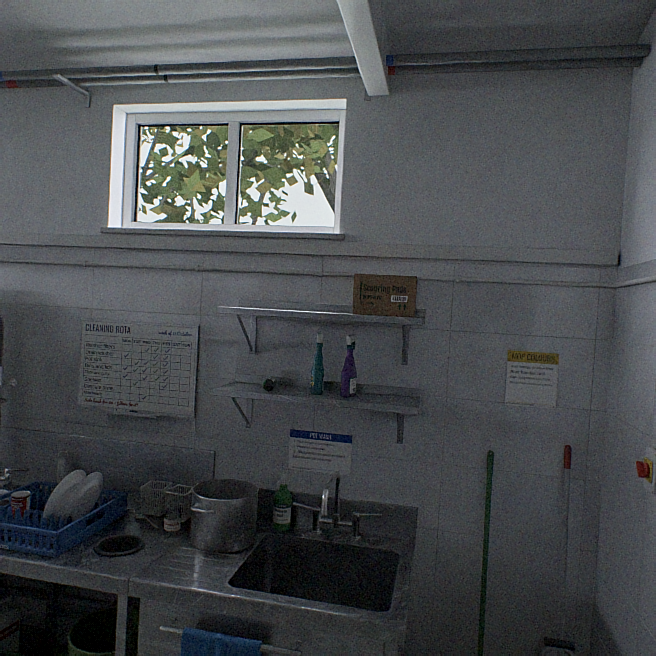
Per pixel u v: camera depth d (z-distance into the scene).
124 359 2.783
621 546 2.052
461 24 2.242
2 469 2.937
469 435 2.447
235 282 2.663
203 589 1.924
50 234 2.832
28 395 2.921
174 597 1.936
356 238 2.540
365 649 1.808
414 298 2.248
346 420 2.563
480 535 2.445
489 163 2.410
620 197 2.303
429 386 2.479
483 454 2.436
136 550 2.220
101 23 2.449
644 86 2.129
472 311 2.434
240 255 2.657
